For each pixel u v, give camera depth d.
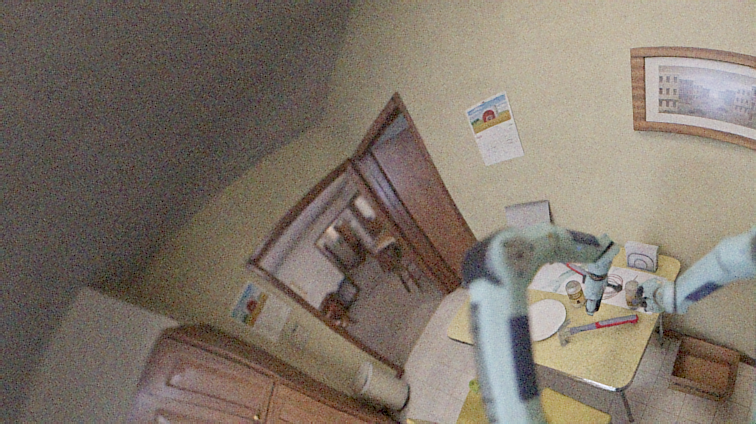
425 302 2.015
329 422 0.727
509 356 0.319
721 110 0.307
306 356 0.517
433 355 1.815
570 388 1.698
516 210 0.919
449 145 0.384
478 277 0.266
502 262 0.259
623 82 0.239
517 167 0.660
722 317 1.386
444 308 1.957
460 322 1.003
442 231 1.412
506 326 0.303
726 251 0.350
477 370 0.319
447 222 1.398
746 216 0.728
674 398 1.671
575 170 0.692
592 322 0.970
